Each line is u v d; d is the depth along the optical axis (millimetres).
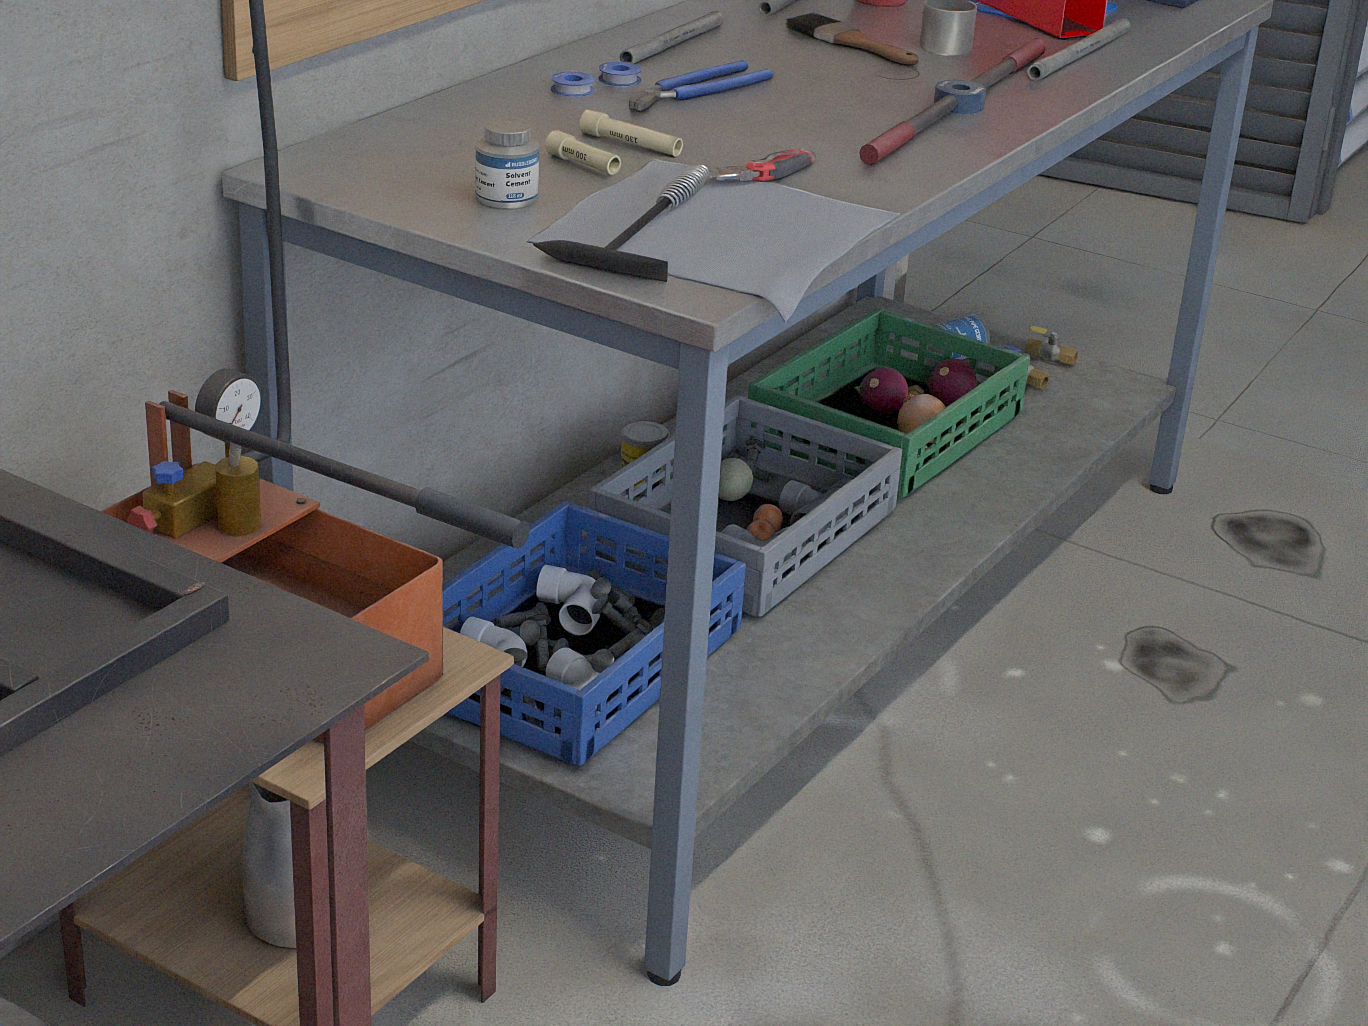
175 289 2377
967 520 3108
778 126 2600
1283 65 4701
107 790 1452
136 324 2341
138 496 2229
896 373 3344
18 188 2139
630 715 2582
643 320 2114
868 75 2803
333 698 1564
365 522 2817
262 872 2276
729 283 2156
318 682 1581
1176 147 4894
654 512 2852
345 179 2363
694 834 2460
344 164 2405
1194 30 3082
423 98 2624
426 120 2552
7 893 1352
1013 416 3386
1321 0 4630
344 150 2445
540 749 2529
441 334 2833
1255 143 4796
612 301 2127
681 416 2150
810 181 2436
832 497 2915
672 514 2206
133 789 1455
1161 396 3517
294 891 2098
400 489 2010
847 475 3122
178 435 2189
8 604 1652
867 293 3819
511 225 2268
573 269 2171
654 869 2423
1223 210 3413
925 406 3243
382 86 2573
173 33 2254
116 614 1648
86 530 1758
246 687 1570
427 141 2487
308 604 1676
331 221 2300
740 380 3485
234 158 2392
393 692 2133
